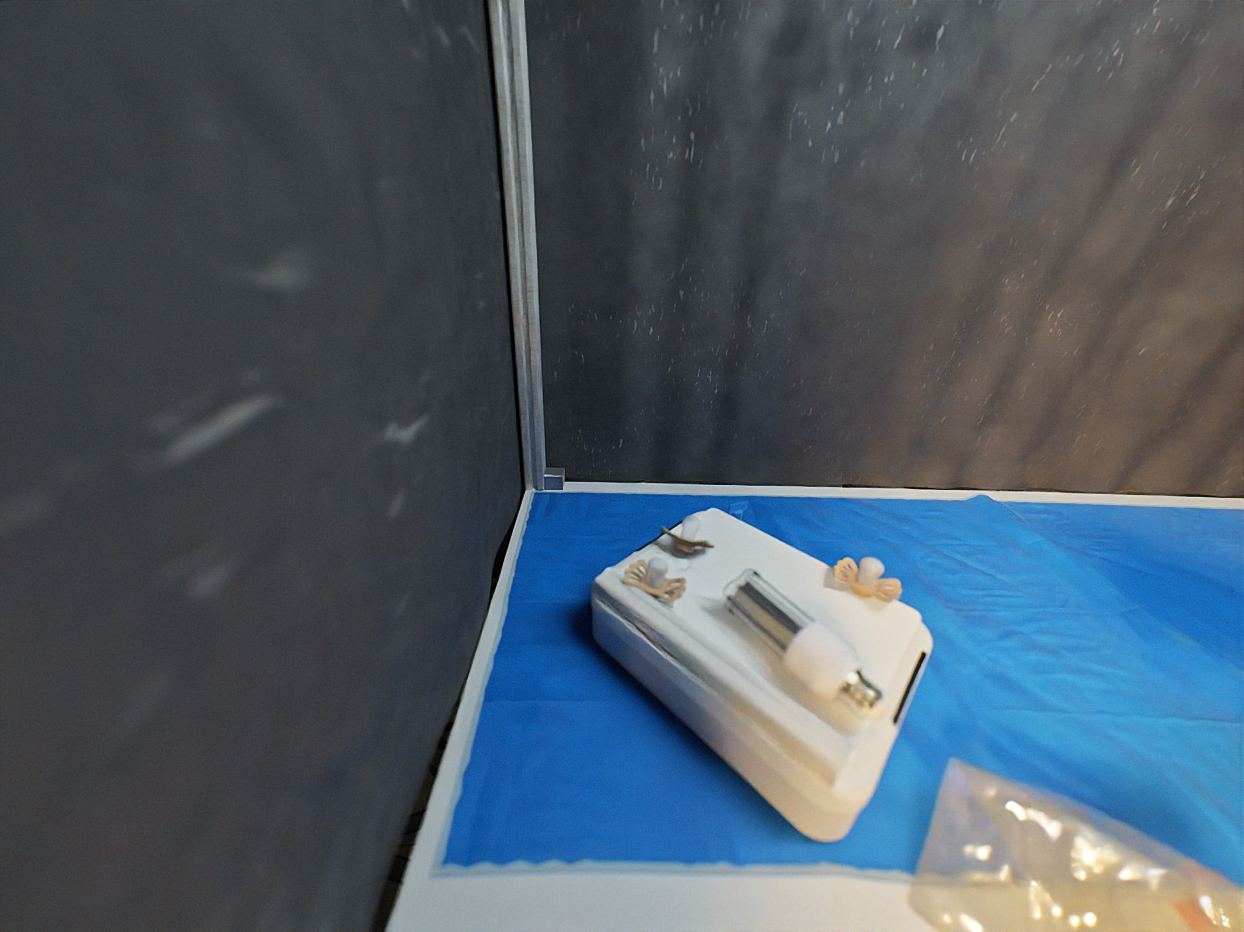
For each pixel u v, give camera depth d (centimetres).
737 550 48.0
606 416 67.8
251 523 16.8
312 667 20.7
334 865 23.1
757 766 32.9
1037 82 50.5
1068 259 59.1
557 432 69.5
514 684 40.9
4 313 10.1
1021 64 50.1
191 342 14.3
